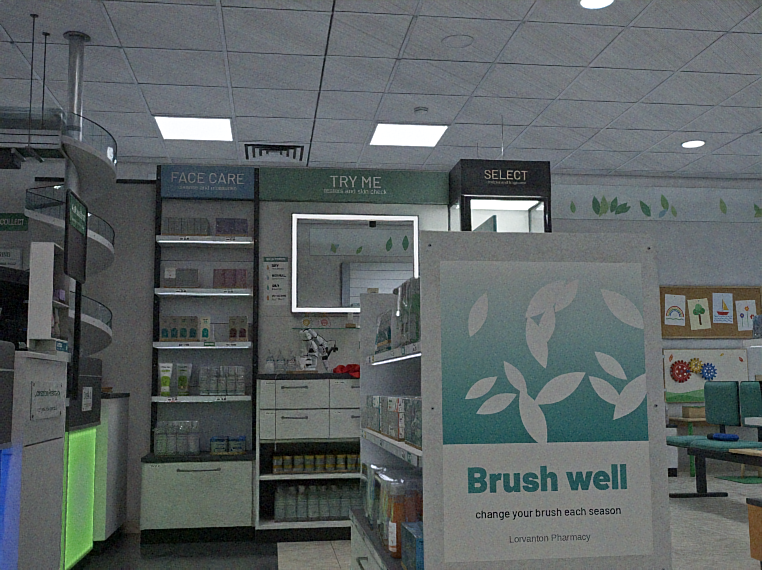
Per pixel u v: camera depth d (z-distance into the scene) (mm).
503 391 2154
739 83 5777
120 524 4693
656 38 5010
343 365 4827
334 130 6757
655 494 2179
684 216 8327
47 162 7539
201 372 4812
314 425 4623
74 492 3743
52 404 3029
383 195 5266
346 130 6760
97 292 5047
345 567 3937
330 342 5175
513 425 2147
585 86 5810
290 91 5855
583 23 4792
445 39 4983
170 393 5009
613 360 2204
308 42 5024
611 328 2214
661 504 2178
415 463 2169
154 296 5016
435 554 2083
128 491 4942
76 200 3481
